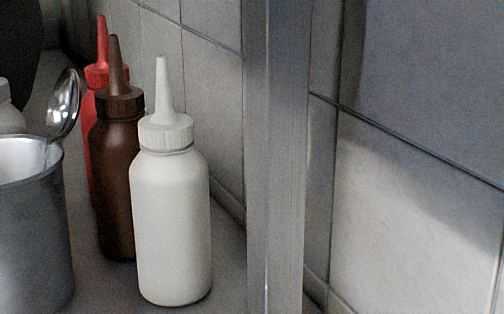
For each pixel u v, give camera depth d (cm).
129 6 85.5
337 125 44.7
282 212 40.5
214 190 69.1
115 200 54.4
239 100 58.6
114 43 51.5
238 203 63.6
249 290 45.0
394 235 40.6
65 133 50.1
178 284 49.5
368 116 40.7
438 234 36.7
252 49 37.2
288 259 42.2
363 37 39.6
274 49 35.8
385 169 40.1
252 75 37.9
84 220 63.9
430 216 37.1
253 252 43.0
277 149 38.4
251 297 44.9
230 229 61.9
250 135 39.8
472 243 34.4
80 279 54.5
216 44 61.5
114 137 52.5
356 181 43.4
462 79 32.7
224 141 63.8
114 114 52.2
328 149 45.9
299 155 39.4
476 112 32.3
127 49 90.6
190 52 67.8
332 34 42.7
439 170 35.6
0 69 78.7
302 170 39.9
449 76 33.5
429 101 35.2
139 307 50.8
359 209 43.7
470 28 31.6
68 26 127.5
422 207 37.6
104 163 53.2
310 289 52.8
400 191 39.2
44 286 48.6
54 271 49.0
